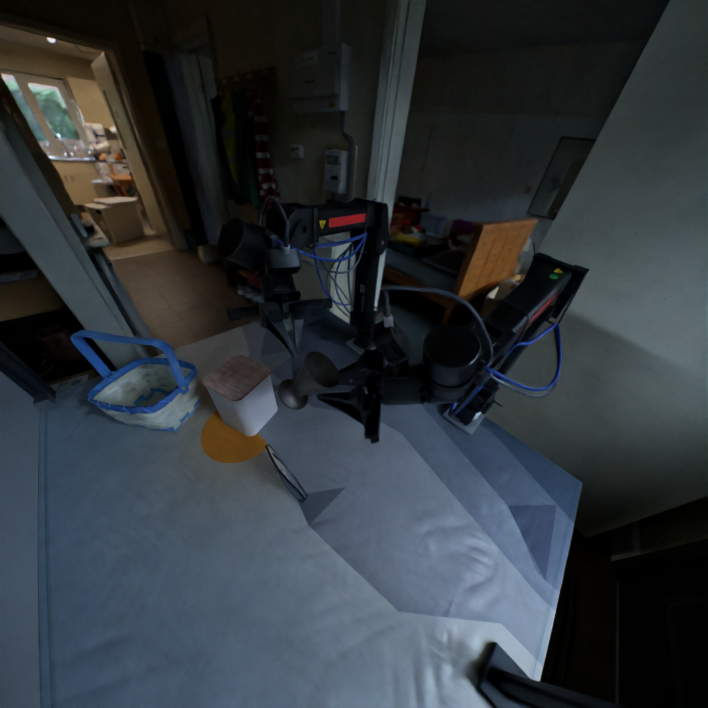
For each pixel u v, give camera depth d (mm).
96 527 385
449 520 463
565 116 2957
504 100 3273
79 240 1114
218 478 475
